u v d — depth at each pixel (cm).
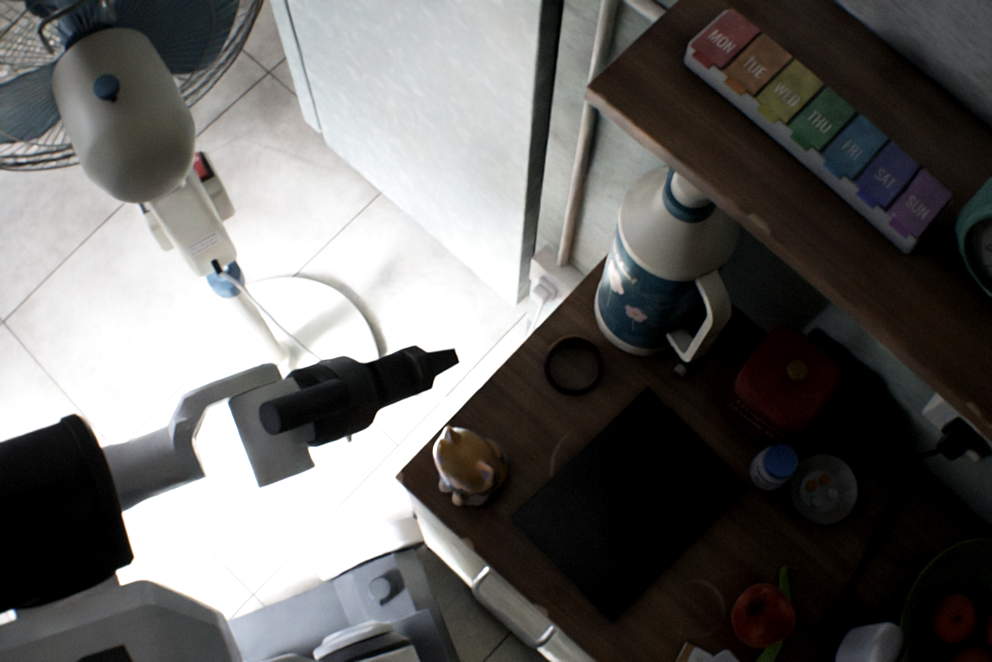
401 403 207.5
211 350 206.1
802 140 70.8
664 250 103.3
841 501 123.6
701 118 74.3
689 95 74.9
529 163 152.8
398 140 185.6
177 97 98.7
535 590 120.4
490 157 160.8
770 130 73.4
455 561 163.8
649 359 129.4
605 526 121.9
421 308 213.7
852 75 75.9
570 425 126.7
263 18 235.1
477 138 158.8
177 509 199.8
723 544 122.4
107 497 74.3
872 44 76.8
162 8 108.8
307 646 176.1
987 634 114.7
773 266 117.7
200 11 112.4
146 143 94.6
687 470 124.1
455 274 216.1
